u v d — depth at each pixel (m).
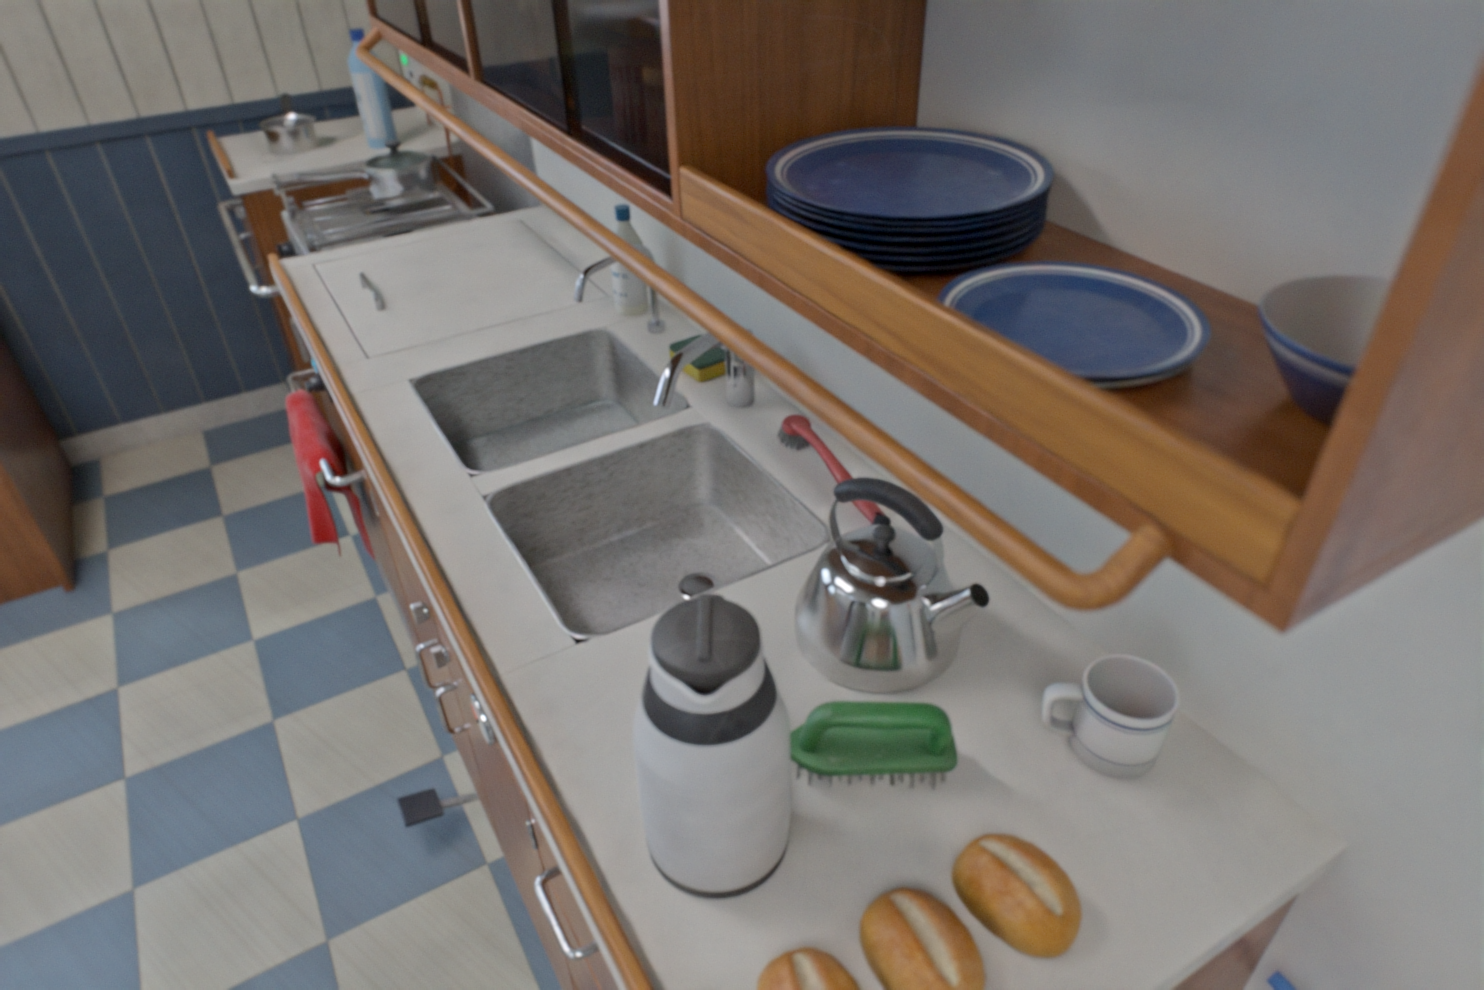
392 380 1.554
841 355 1.296
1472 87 0.340
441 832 1.909
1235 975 0.945
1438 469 0.474
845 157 0.914
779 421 1.419
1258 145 0.706
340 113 2.914
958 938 0.726
